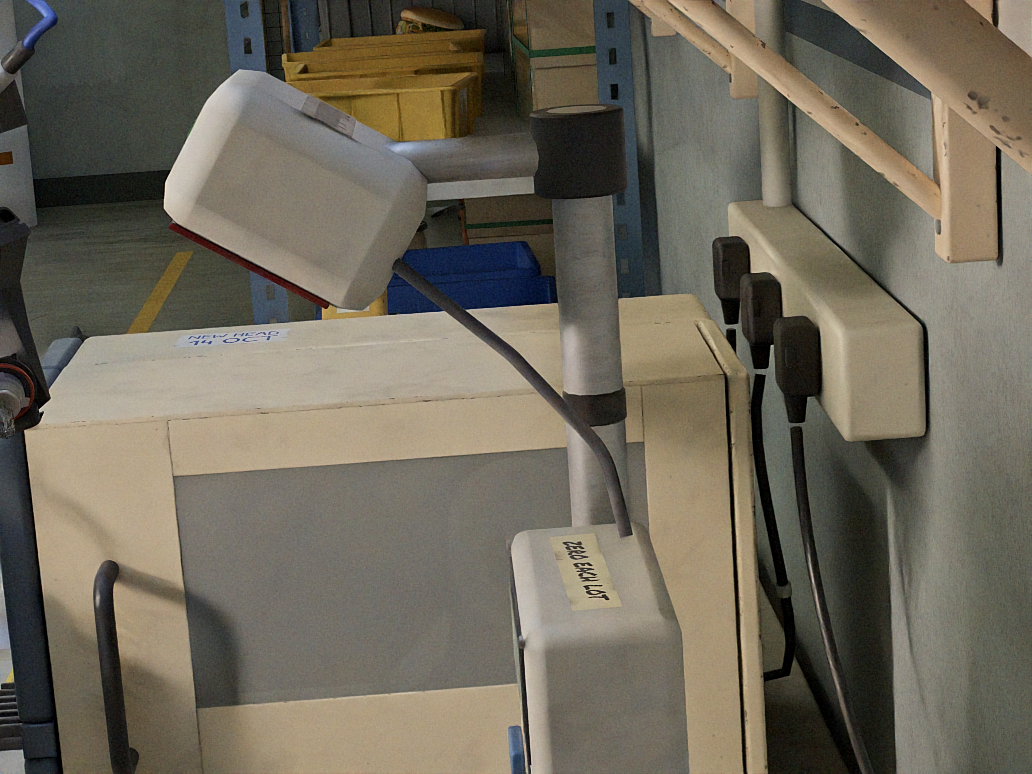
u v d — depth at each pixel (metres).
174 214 0.822
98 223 9.282
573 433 0.874
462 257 3.851
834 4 0.319
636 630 0.742
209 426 1.300
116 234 8.964
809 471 1.662
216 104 0.814
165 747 1.339
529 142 0.851
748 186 1.883
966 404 1.129
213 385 1.364
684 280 2.460
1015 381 1.026
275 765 1.344
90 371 1.426
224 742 1.339
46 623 1.321
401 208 0.821
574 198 0.846
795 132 1.612
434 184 2.701
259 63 2.661
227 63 9.742
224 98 0.814
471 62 3.189
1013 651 1.068
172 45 9.718
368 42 3.787
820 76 1.489
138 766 1.341
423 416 1.303
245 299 7.426
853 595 1.509
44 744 1.336
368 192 0.818
